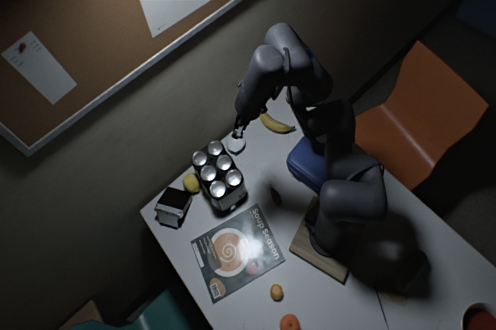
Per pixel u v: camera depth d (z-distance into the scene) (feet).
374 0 5.089
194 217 3.856
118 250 4.291
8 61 2.042
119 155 3.282
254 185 3.961
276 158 4.098
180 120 3.614
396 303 3.210
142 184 3.819
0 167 2.471
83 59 2.382
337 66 5.594
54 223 3.209
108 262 4.294
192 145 4.050
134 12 2.441
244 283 3.444
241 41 3.532
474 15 7.754
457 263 3.314
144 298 5.720
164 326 4.202
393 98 5.125
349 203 2.607
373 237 3.527
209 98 3.735
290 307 3.300
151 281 5.560
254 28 3.550
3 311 3.441
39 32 2.070
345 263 3.380
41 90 2.298
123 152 3.296
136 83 2.900
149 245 4.782
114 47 2.498
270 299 3.355
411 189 4.664
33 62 2.150
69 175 2.986
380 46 6.423
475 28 7.910
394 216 3.606
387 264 3.385
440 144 4.620
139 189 3.836
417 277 3.296
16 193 2.705
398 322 3.133
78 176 3.069
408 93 4.858
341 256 3.416
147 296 5.758
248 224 3.735
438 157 4.688
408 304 3.194
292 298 3.337
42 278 3.567
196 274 3.551
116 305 5.188
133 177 3.633
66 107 2.516
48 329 4.243
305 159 3.769
